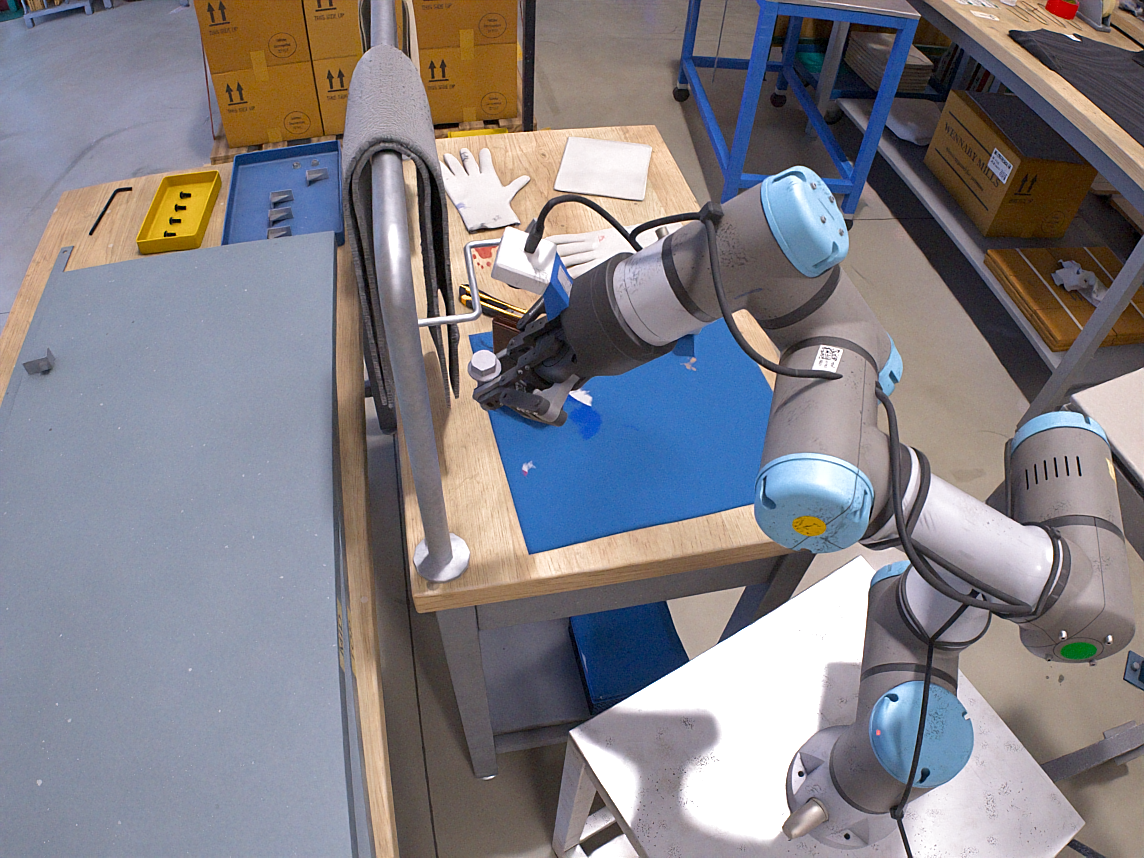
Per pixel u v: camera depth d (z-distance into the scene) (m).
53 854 0.572
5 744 0.627
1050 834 0.712
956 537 0.412
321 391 0.923
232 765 0.644
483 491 0.850
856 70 3.152
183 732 0.658
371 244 0.678
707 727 0.787
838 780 0.663
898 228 2.686
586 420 0.918
